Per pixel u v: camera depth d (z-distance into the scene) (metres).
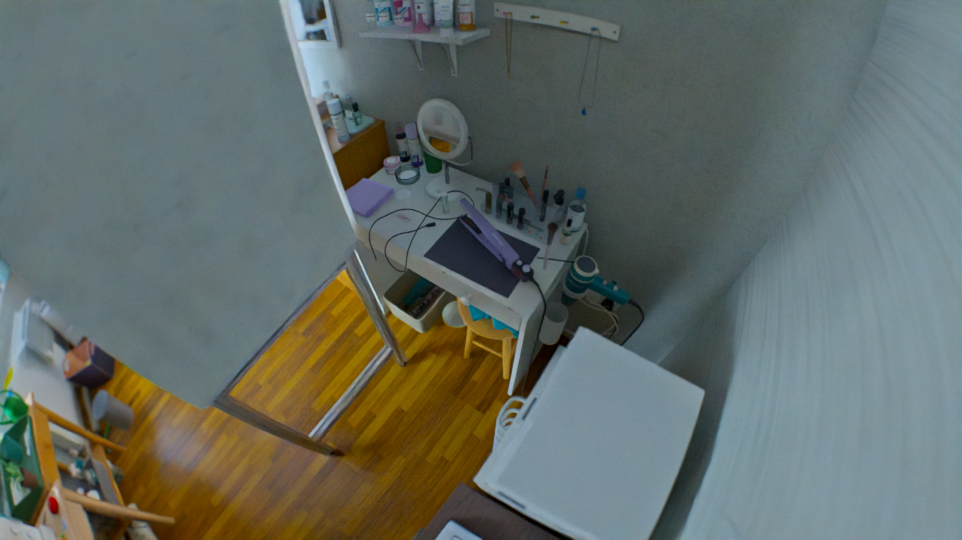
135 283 0.384
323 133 0.653
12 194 0.138
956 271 0.098
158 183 0.364
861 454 0.167
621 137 0.809
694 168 0.736
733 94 0.552
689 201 0.806
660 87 0.653
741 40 0.460
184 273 0.466
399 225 1.069
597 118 0.812
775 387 0.423
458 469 1.259
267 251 0.635
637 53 0.628
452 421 1.388
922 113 0.149
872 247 0.270
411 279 1.767
